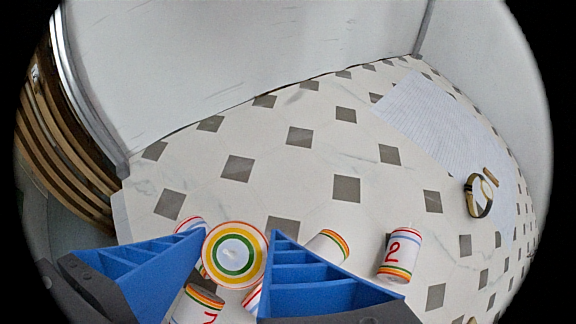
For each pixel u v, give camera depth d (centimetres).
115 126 21.3
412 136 31.5
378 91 39.0
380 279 18.1
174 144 28.1
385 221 22.3
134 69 18.7
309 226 22.0
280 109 33.4
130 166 25.2
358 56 43.8
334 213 23.0
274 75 34.4
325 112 33.5
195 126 30.4
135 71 19.0
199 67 24.5
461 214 22.3
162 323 13.6
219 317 15.3
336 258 16.3
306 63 36.0
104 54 14.0
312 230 21.7
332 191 24.7
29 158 20.6
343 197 24.3
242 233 10.1
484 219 21.1
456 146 31.0
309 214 22.8
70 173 46.9
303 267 6.1
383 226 22.0
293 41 30.8
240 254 9.4
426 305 15.0
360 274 18.6
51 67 38.4
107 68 15.6
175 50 20.7
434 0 36.2
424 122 34.2
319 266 6.1
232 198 23.6
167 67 21.8
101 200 67.9
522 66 14.3
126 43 15.6
